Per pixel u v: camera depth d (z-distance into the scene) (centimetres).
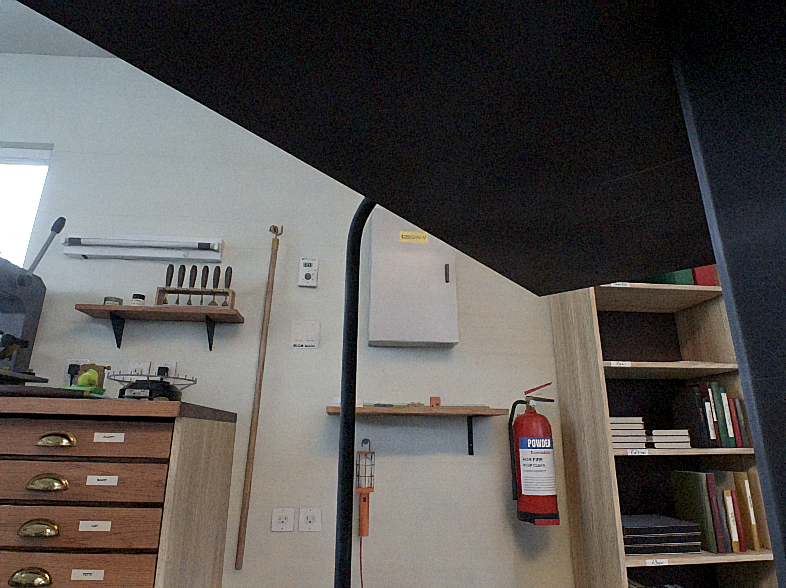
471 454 182.0
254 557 164.8
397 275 189.6
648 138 15.7
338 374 186.8
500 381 192.1
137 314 177.0
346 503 19.9
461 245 24.8
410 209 20.9
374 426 182.2
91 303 185.8
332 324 192.6
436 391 188.4
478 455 182.5
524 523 176.6
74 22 11.3
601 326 202.1
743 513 157.9
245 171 209.5
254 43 12.0
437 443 182.5
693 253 25.5
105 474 113.0
